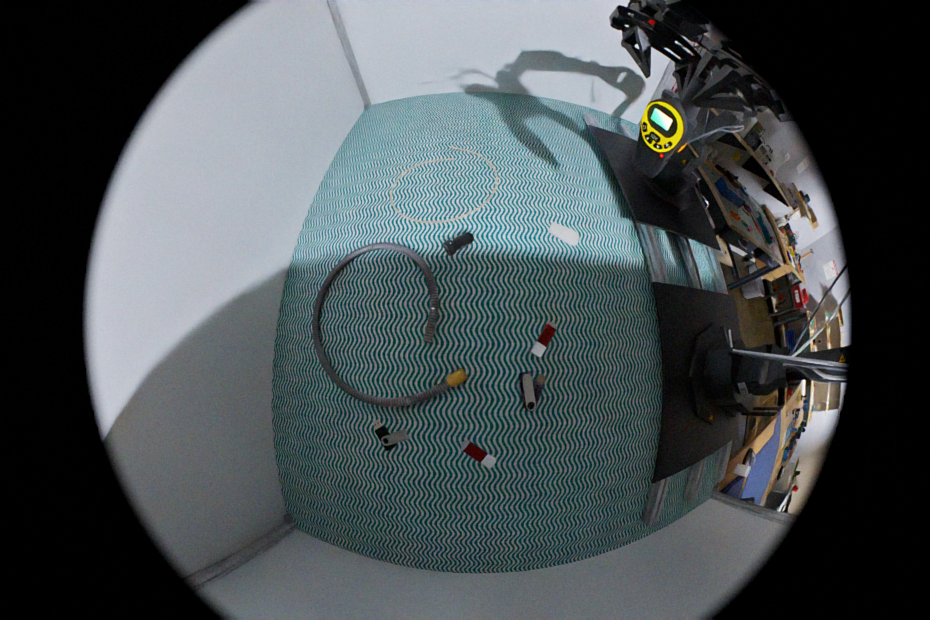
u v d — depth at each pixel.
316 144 0.388
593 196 0.412
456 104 0.515
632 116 0.486
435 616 0.136
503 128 0.472
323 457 0.314
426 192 0.421
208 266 0.188
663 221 0.357
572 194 0.412
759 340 1.071
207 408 0.174
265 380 0.328
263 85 0.139
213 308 0.207
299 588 0.108
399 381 0.343
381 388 0.341
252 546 0.133
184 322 0.147
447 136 0.468
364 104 0.532
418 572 0.245
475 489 0.301
